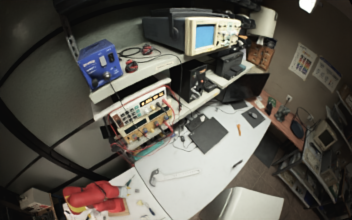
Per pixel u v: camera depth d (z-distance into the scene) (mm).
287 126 1072
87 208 605
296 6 438
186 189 782
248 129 1099
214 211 725
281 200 456
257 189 1181
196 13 325
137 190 748
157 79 445
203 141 1025
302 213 550
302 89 943
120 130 420
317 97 744
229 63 770
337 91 391
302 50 719
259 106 1328
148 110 451
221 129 1097
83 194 353
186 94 636
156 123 517
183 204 701
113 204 594
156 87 431
